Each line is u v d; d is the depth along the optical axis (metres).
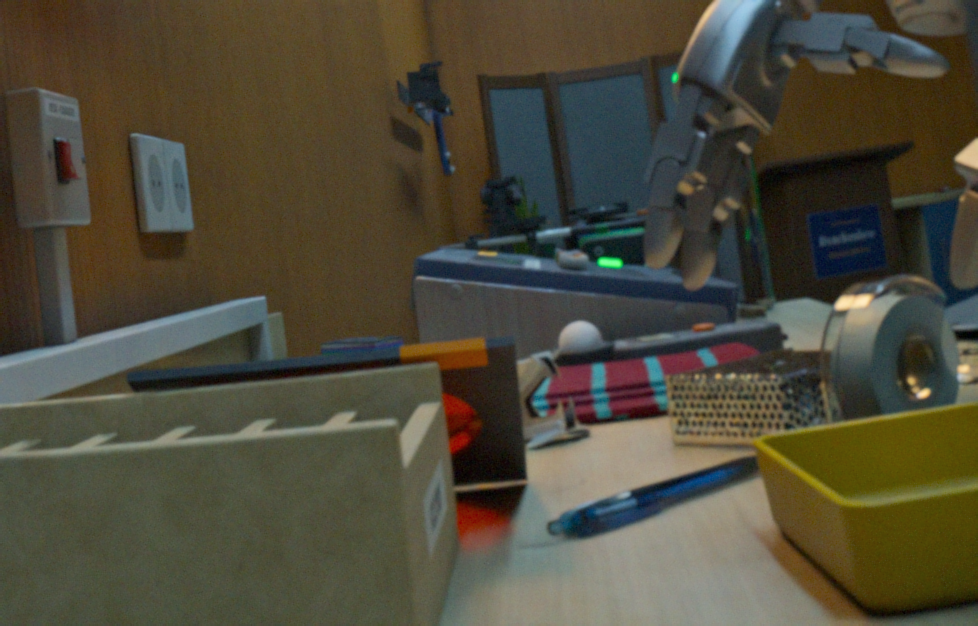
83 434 0.614
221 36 1.751
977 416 0.502
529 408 0.836
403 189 3.868
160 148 1.341
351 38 3.164
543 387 0.954
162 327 1.093
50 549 0.430
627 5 6.040
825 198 4.438
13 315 0.936
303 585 0.409
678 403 0.744
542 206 5.820
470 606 0.475
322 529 0.410
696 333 1.076
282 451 0.416
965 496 0.372
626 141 5.878
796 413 0.682
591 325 1.093
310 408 0.591
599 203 5.872
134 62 1.335
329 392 0.590
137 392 0.622
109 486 0.428
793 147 5.777
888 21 5.738
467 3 6.222
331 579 0.407
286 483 0.415
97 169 1.170
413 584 0.402
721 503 0.574
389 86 3.916
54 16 1.123
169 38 1.485
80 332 1.062
